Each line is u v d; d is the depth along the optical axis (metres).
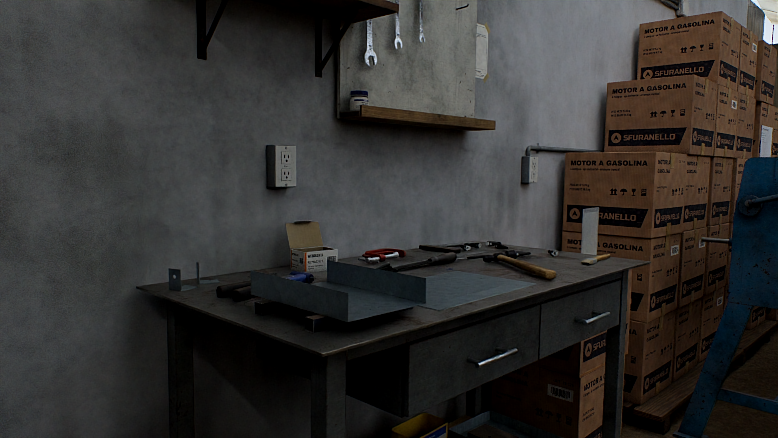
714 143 3.112
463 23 2.192
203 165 1.510
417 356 1.144
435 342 1.182
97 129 1.318
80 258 1.312
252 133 1.608
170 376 1.397
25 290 1.238
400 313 1.157
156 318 1.449
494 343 1.339
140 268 1.412
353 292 1.225
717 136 3.129
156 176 1.423
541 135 2.718
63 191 1.277
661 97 2.886
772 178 2.251
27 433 1.261
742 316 2.350
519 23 2.518
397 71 1.957
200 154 1.502
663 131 2.888
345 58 1.789
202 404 1.558
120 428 1.405
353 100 1.759
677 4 3.804
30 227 1.236
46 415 1.285
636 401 2.634
